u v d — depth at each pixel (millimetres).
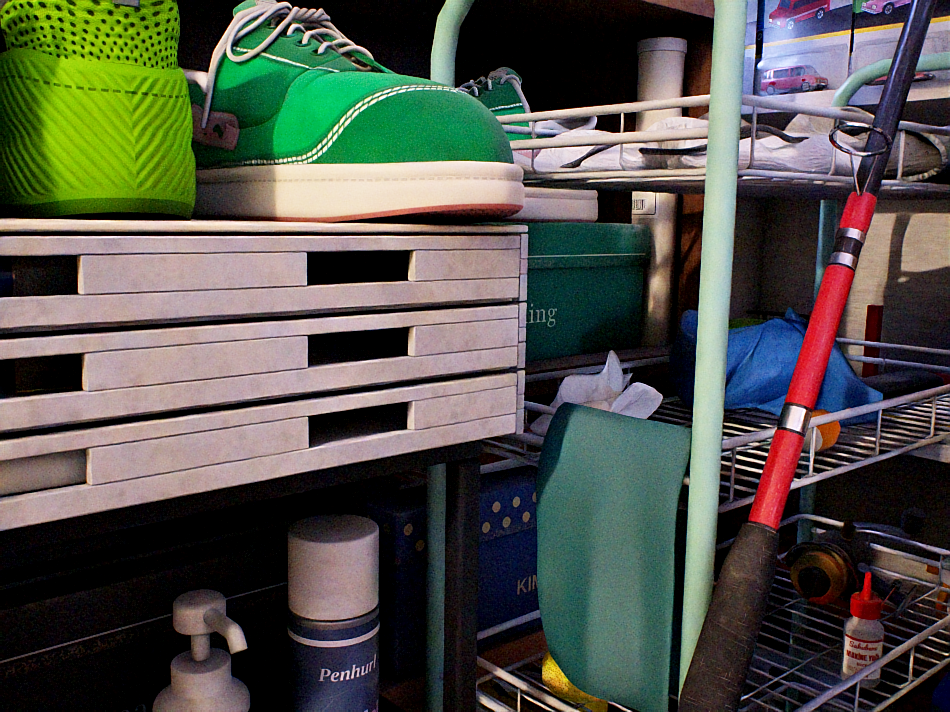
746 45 1101
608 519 528
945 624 736
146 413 384
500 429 507
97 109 401
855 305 1266
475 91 769
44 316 346
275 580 609
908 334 1216
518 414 517
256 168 489
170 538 611
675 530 495
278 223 407
